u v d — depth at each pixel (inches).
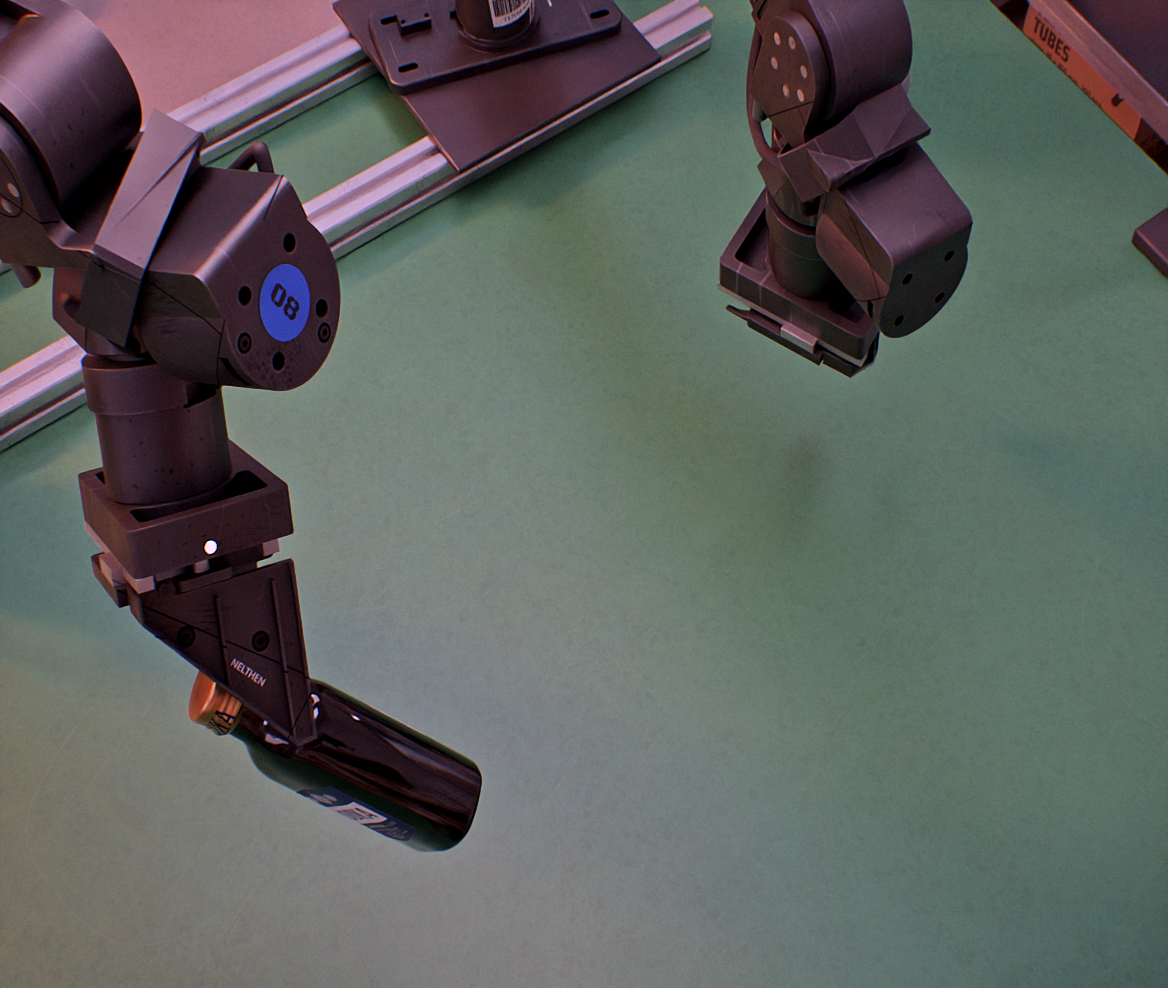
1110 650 45.23
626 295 50.85
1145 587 46.24
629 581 45.90
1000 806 42.90
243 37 102.52
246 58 101.63
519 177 53.11
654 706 44.05
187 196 28.93
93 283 27.63
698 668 44.63
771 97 37.66
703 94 55.13
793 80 36.60
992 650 45.14
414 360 49.43
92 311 28.10
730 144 54.05
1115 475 48.06
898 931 41.18
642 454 47.99
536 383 49.13
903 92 37.77
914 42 56.61
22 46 27.33
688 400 48.97
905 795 42.98
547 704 43.99
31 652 44.33
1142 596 46.09
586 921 41.10
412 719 43.67
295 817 42.24
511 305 50.54
